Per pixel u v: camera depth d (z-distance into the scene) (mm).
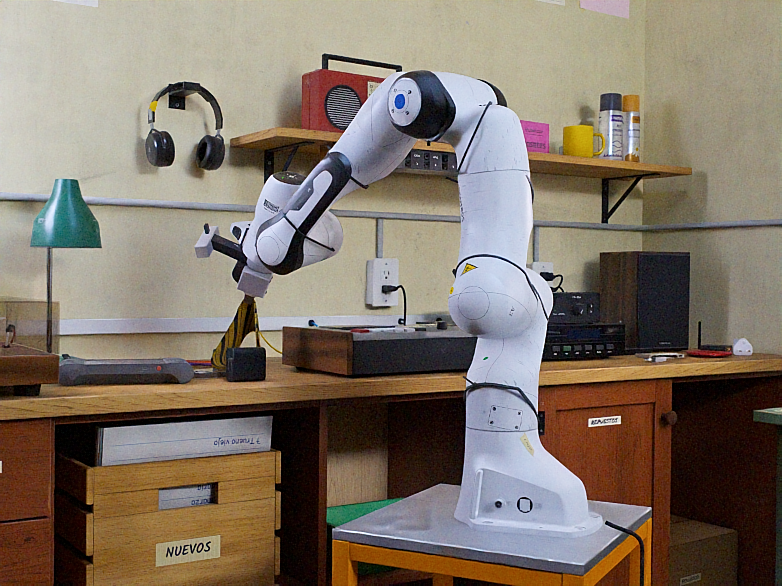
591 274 3006
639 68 3096
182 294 2319
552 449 2186
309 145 2327
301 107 2474
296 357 2096
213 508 1822
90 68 2195
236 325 2020
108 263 2225
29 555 1598
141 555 1751
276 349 2311
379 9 2588
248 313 2040
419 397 2018
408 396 2004
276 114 2438
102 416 1675
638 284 2730
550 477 1503
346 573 1489
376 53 2586
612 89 3036
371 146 1708
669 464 2385
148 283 2275
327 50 2509
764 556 2706
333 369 1974
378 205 2599
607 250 3039
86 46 2190
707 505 2862
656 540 2366
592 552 1384
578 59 2960
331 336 1980
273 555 1889
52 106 2153
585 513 1523
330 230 1859
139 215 2261
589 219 2997
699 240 2933
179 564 1789
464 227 1554
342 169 1712
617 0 3038
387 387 1930
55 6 2153
